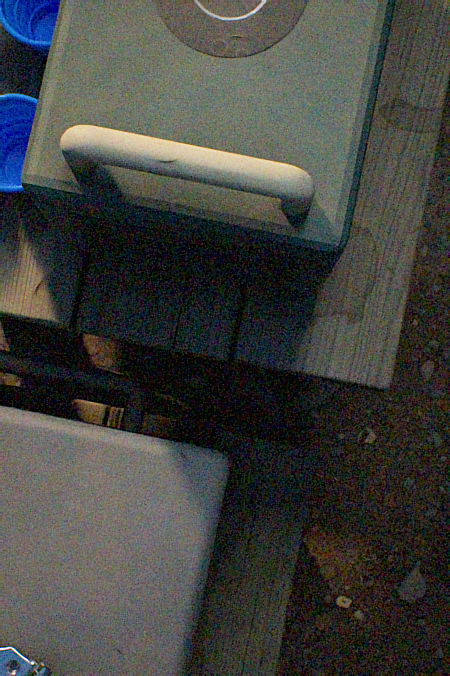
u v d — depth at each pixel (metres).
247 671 1.278
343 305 0.915
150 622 0.867
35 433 0.882
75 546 0.873
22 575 0.871
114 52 0.707
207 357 0.932
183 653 0.867
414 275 1.729
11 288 0.919
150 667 0.864
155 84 0.705
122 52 0.707
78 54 0.707
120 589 0.870
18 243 0.923
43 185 0.701
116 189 0.699
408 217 0.922
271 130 0.701
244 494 1.297
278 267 0.779
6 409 0.891
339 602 1.680
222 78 0.705
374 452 1.704
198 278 0.918
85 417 1.308
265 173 0.649
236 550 1.291
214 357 0.916
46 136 0.702
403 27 0.937
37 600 0.869
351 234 0.921
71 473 0.879
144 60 0.706
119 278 0.919
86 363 1.529
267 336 0.913
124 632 0.866
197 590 0.872
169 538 0.873
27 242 0.923
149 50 0.707
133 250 0.836
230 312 0.915
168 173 0.656
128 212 0.704
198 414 1.711
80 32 0.709
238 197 0.697
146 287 0.918
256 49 0.706
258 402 1.703
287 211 0.690
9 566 0.872
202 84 0.705
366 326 0.913
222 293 0.917
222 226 0.700
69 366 0.986
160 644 0.865
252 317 0.915
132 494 0.877
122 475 0.878
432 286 1.727
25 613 0.868
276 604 1.285
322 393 1.703
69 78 0.706
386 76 0.933
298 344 0.912
